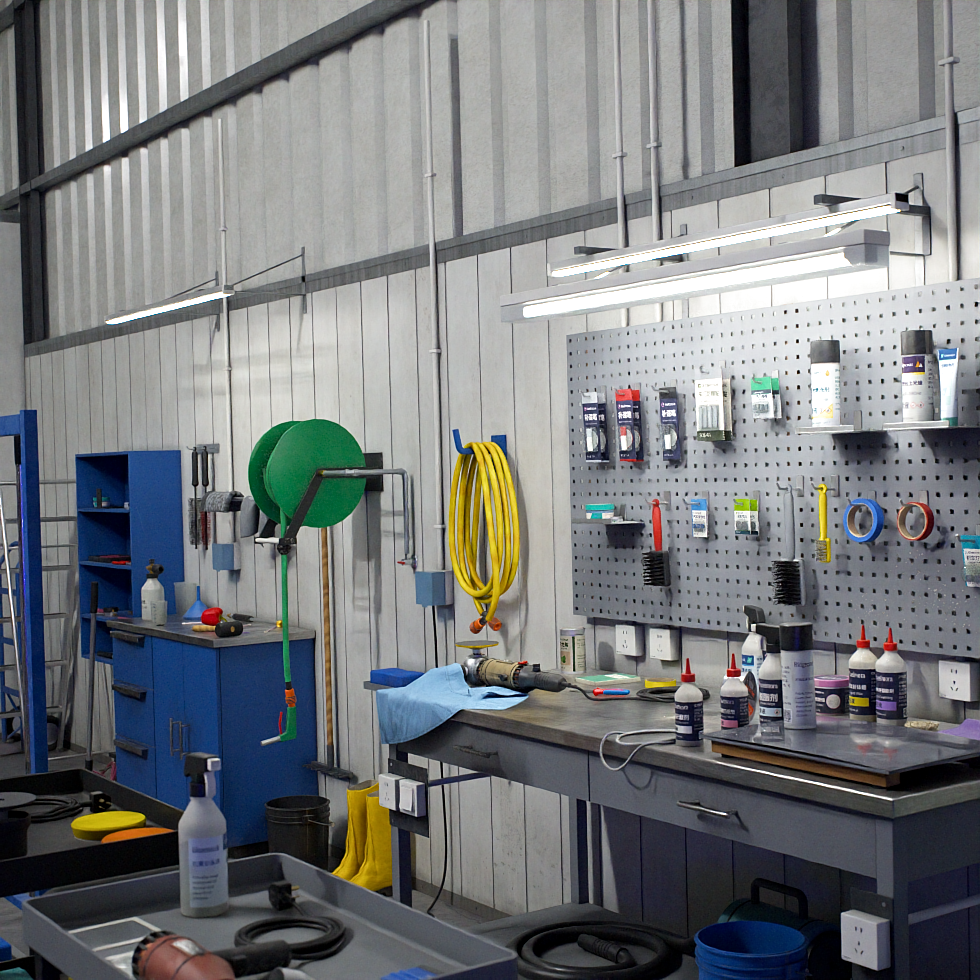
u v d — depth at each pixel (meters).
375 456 5.522
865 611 3.596
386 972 1.967
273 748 5.868
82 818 2.785
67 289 8.376
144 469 6.879
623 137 4.460
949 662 3.415
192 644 5.902
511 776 3.692
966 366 3.337
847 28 3.773
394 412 5.419
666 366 4.146
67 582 8.297
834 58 3.785
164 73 7.245
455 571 4.922
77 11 8.109
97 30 7.880
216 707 5.738
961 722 3.437
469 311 5.007
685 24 4.226
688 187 4.115
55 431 8.377
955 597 3.412
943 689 3.431
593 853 4.559
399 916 2.106
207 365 6.710
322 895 2.290
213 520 6.711
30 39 8.587
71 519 7.900
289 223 6.238
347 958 2.027
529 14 4.817
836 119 3.786
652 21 4.195
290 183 6.233
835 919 3.770
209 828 2.294
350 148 5.822
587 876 4.514
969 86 3.458
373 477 5.539
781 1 3.880
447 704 3.881
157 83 7.262
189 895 2.229
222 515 6.633
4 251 8.703
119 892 2.257
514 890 4.904
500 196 5.009
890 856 2.723
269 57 6.133
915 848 2.762
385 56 5.595
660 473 4.181
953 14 3.488
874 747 2.920
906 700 3.416
